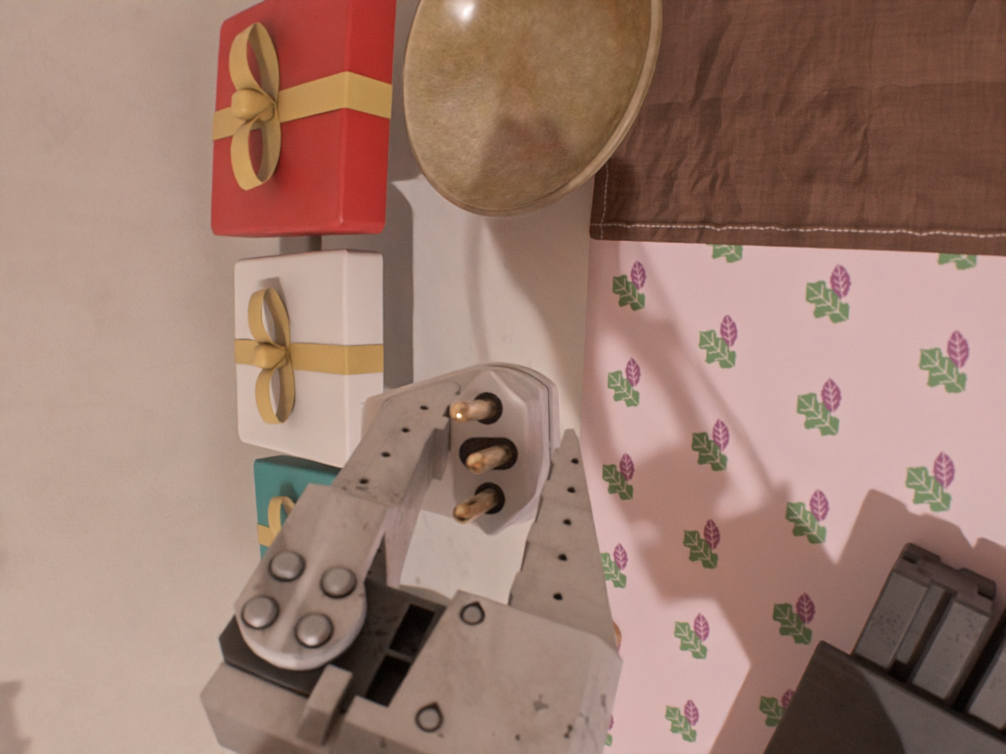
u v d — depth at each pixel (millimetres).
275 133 370
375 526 128
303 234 390
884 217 270
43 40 361
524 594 131
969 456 257
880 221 272
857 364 284
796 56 286
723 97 309
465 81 369
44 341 391
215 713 106
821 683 257
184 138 442
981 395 253
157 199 435
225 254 479
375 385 382
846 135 276
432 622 122
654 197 337
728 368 321
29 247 376
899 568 244
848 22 270
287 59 360
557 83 341
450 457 191
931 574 245
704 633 338
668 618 350
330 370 374
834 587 296
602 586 135
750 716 324
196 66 440
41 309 387
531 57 350
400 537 149
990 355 250
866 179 273
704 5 310
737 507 323
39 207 377
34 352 387
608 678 116
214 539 500
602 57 321
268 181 378
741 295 314
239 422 443
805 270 294
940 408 263
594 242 362
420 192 442
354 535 126
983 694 223
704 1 310
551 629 119
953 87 247
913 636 245
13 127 357
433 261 439
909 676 246
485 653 114
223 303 484
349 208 341
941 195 255
